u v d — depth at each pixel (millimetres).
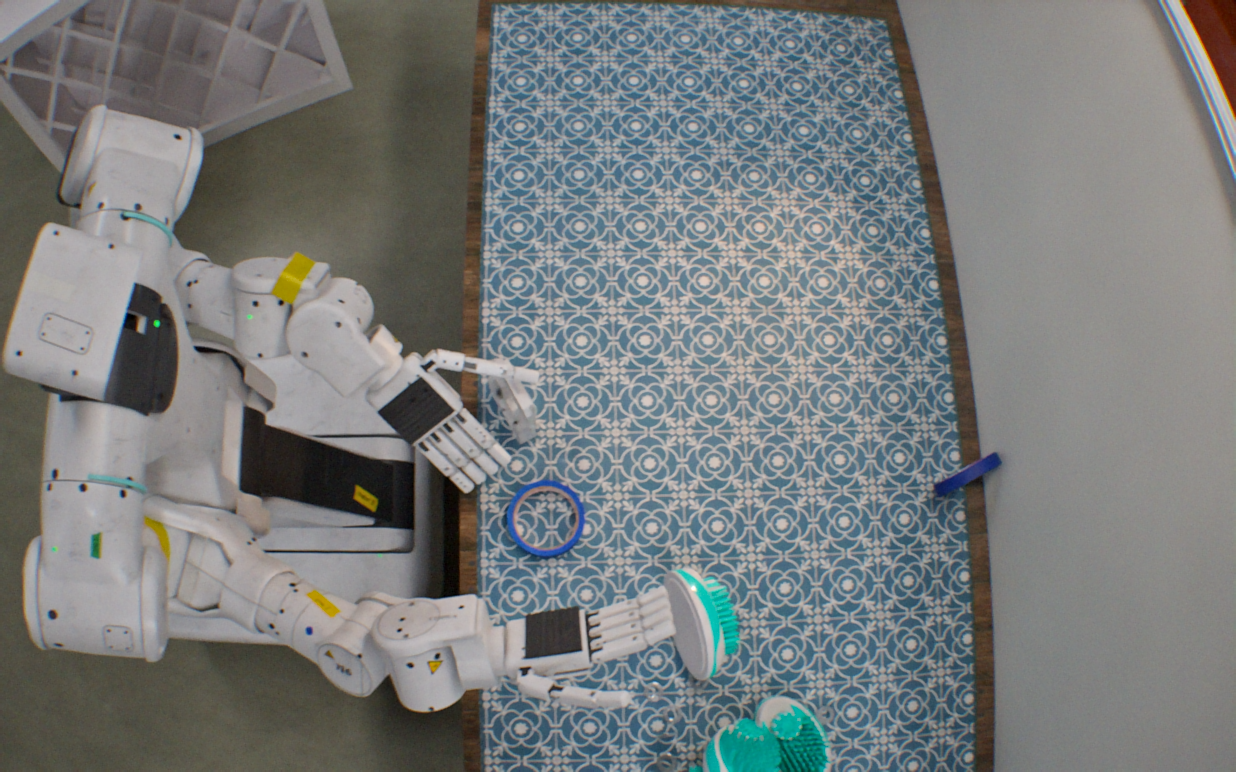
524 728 1092
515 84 1314
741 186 1285
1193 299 691
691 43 1346
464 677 880
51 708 1695
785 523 1168
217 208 2007
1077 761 870
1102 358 874
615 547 1153
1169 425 744
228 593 942
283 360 1530
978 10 1087
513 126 1295
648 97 1316
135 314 722
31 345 567
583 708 1101
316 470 1296
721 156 1296
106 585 679
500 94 1309
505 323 1220
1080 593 913
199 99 2035
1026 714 1020
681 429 1194
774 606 1142
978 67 1120
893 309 1248
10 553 1778
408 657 863
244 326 948
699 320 1231
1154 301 763
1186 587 699
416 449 1502
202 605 963
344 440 1503
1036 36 936
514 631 919
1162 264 741
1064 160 920
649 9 1360
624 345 1219
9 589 1757
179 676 1742
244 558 959
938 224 1287
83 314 594
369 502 1420
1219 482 653
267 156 2044
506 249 1246
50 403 678
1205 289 668
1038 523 1027
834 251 1266
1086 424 913
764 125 1313
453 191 2034
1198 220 666
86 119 759
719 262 1254
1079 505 926
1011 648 1082
